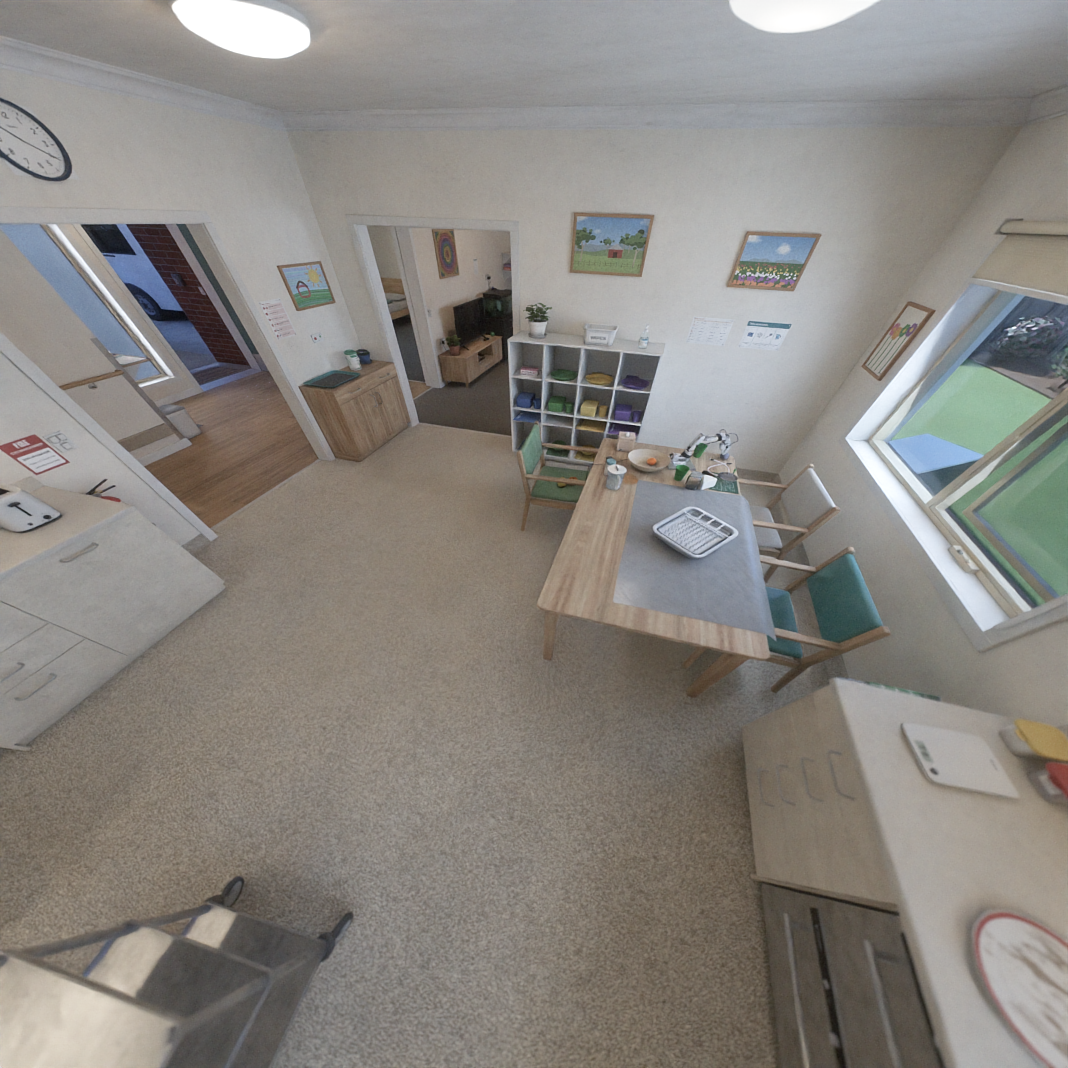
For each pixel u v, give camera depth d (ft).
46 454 6.239
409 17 3.958
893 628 5.895
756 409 10.479
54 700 5.674
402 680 6.582
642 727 6.084
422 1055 3.661
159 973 3.071
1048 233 4.902
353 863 4.723
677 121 6.837
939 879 2.778
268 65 5.446
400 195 8.832
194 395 16.115
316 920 4.336
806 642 5.145
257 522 9.761
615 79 5.509
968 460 8.999
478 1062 3.640
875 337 8.515
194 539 8.825
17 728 5.363
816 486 7.176
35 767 5.425
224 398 15.954
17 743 5.547
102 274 12.696
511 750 5.769
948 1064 2.195
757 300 8.588
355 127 8.075
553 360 10.737
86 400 10.151
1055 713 3.700
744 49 4.413
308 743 5.766
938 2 3.369
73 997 2.358
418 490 11.084
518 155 7.773
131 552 6.125
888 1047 2.451
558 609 5.101
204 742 5.737
